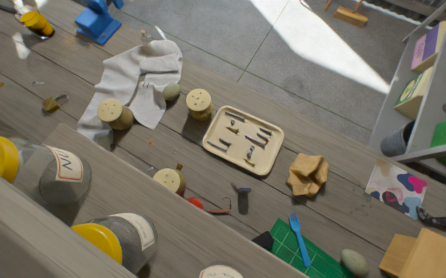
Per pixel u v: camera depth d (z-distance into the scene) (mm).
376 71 1843
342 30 1983
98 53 868
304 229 654
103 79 827
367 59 1882
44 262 53
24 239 56
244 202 681
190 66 841
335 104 1754
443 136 1055
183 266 279
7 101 807
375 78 1822
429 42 1608
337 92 1787
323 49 1922
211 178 706
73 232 71
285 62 1886
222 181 703
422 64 1614
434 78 1233
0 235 55
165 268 279
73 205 305
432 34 1611
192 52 1936
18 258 53
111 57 861
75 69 846
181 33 2004
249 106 784
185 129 761
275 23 2021
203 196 689
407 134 1470
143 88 794
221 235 290
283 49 1929
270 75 1848
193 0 2127
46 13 938
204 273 238
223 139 736
